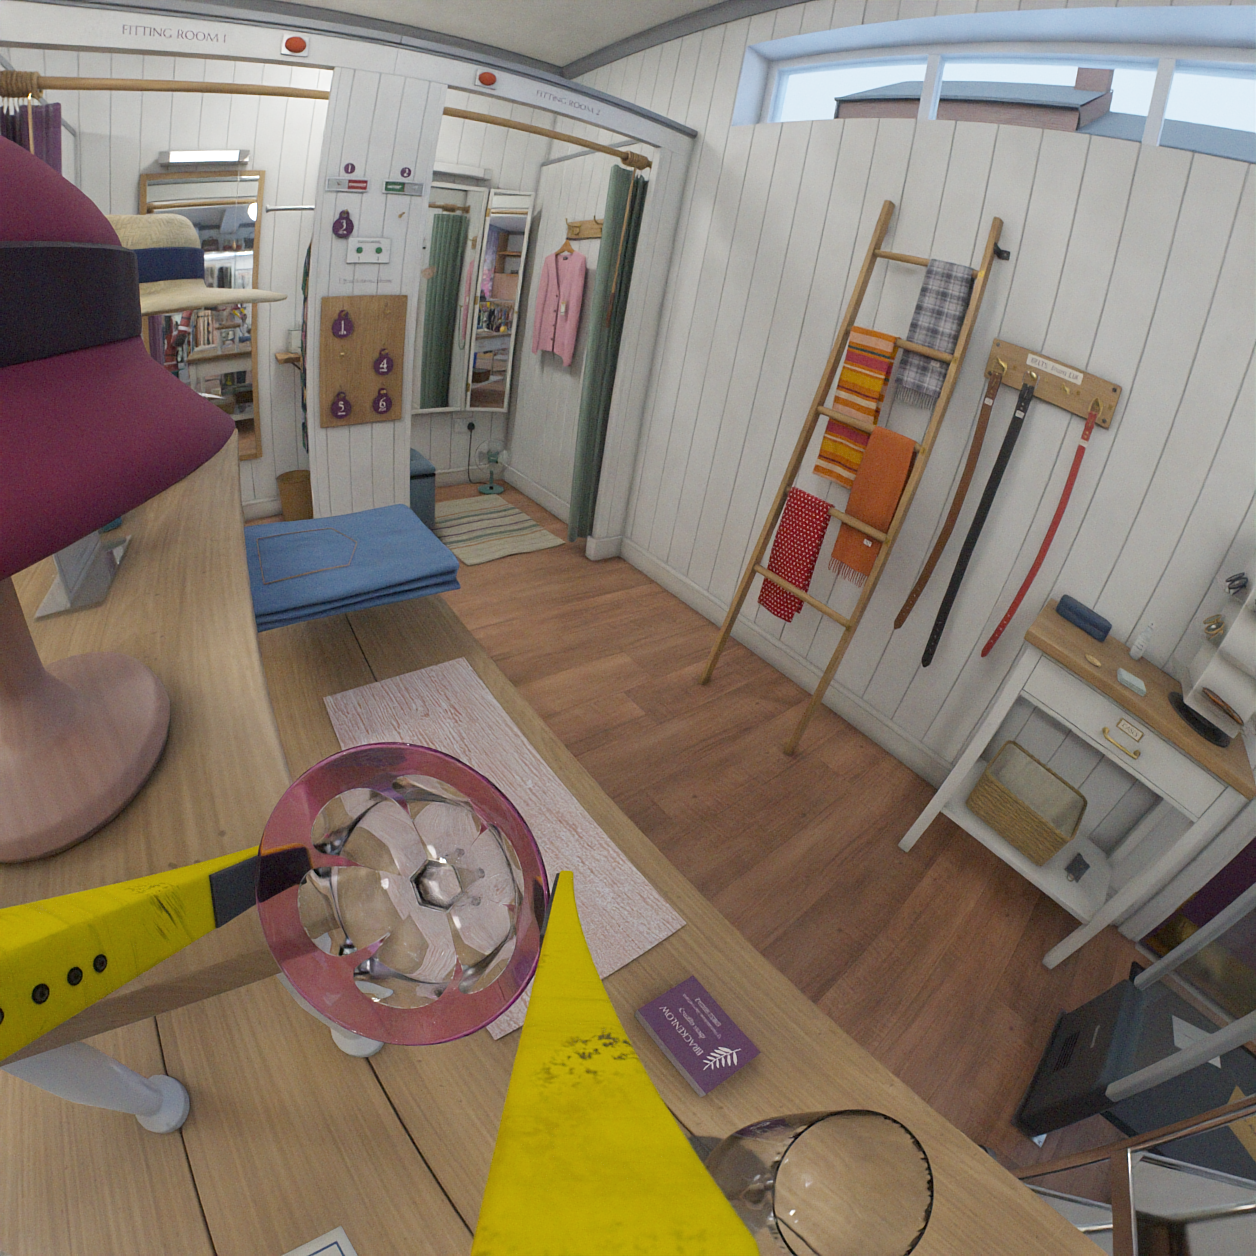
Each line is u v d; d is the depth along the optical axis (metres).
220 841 0.165
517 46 1.803
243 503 2.491
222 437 0.159
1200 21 0.437
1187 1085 0.687
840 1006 1.024
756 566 1.807
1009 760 1.413
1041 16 0.681
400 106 1.091
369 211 1.259
